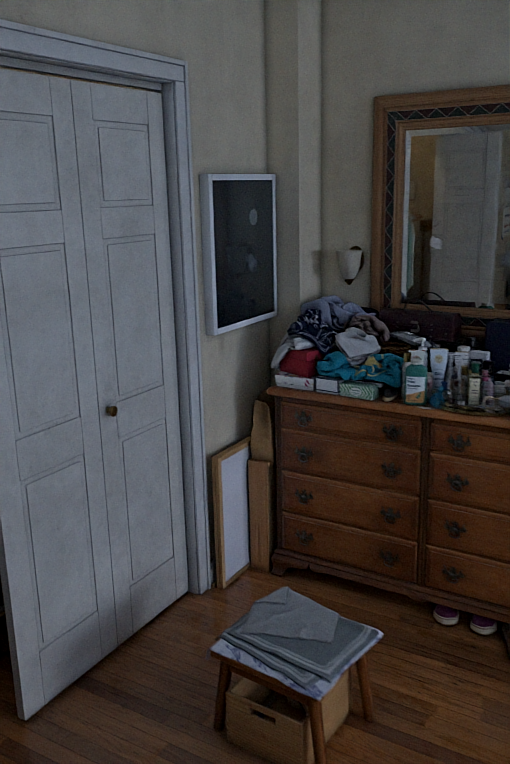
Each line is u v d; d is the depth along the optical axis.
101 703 2.462
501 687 2.497
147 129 2.555
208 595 3.091
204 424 2.990
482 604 2.784
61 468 2.383
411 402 2.736
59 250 2.268
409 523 2.859
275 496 3.242
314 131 3.181
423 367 2.700
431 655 2.670
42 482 2.314
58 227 2.249
